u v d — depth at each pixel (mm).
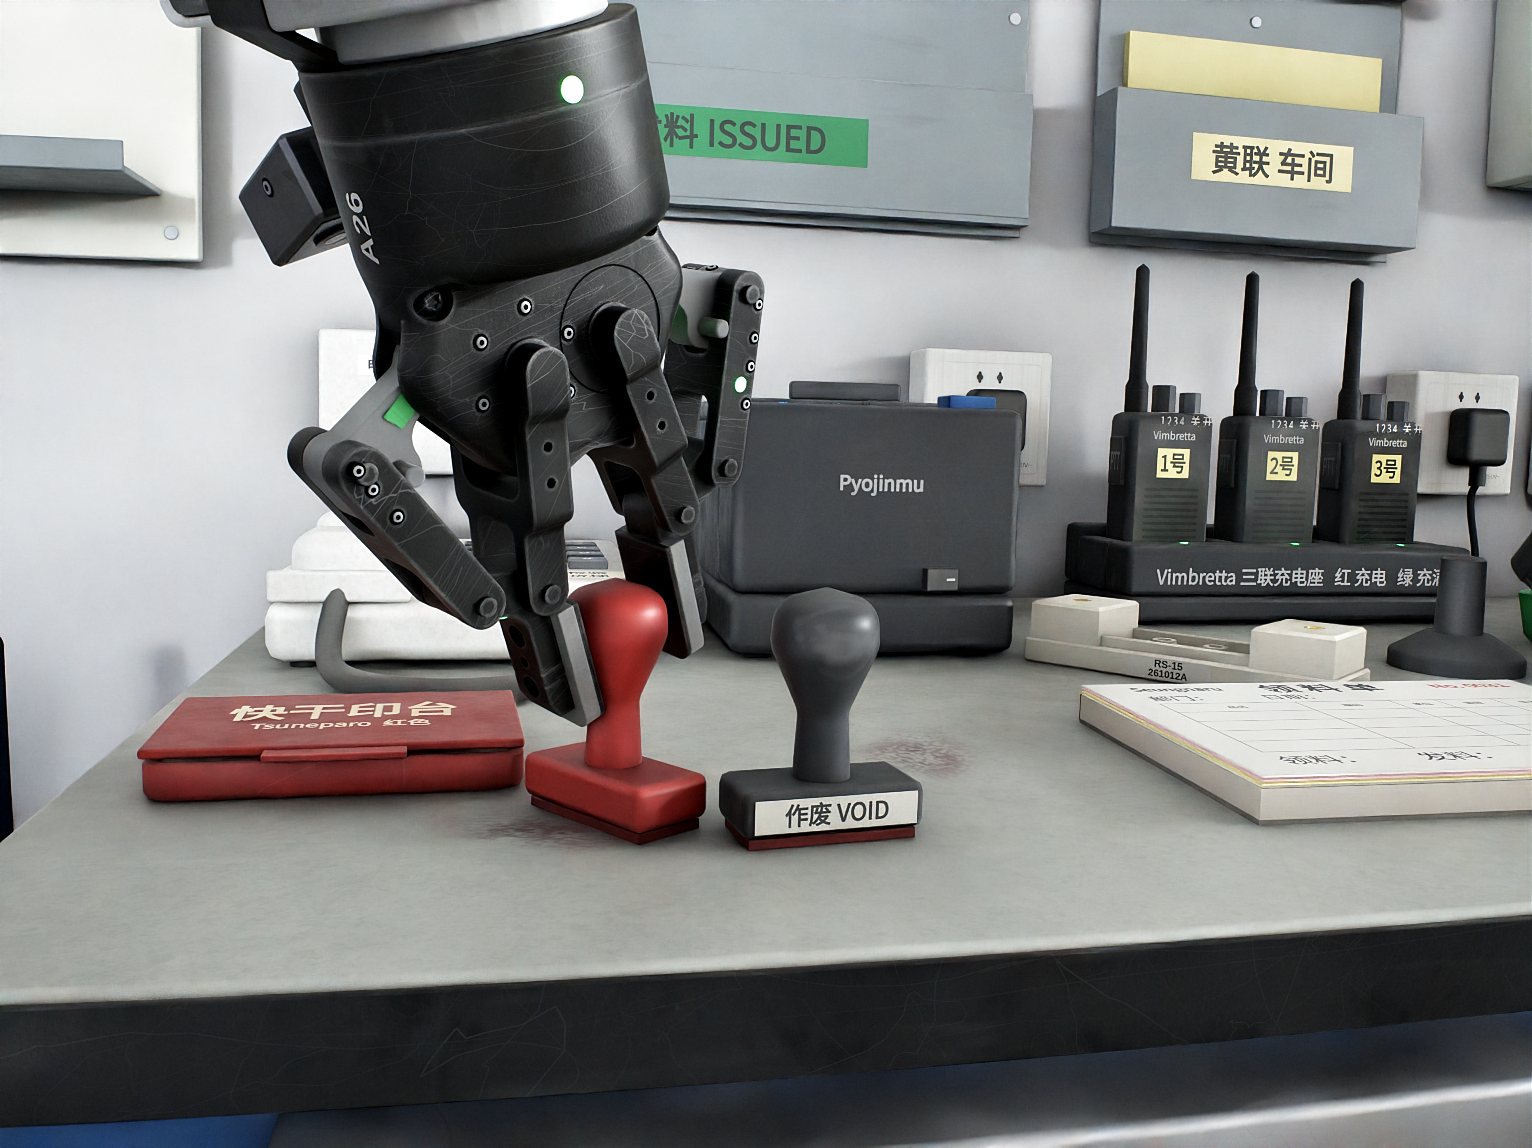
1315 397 899
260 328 756
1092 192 840
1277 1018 289
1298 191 837
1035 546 870
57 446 741
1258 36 850
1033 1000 275
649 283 316
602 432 318
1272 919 291
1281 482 782
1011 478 611
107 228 717
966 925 284
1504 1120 298
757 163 782
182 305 746
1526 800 376
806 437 590
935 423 601
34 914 273
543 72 250
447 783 373
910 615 609
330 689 513
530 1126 273
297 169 315
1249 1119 284
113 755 404
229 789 358
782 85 779
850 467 596
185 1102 242
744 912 289
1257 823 363
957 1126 277
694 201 777
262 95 741
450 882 302
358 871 307
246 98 739
